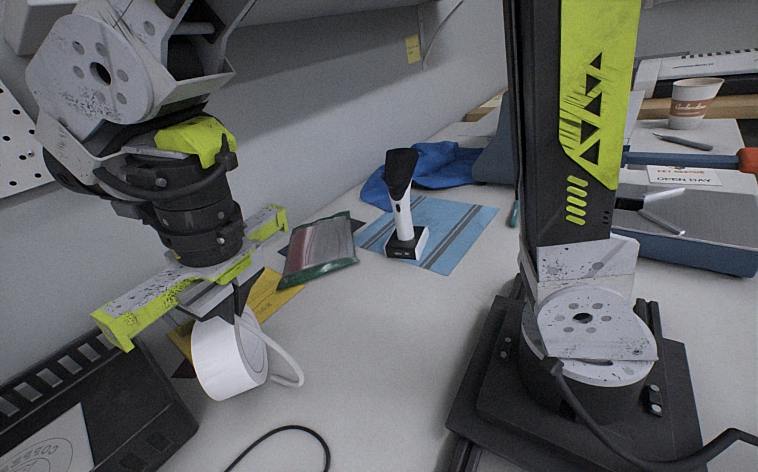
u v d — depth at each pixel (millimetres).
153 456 321
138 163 206
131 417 386
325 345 427
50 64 168
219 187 237
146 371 446
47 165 217
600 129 140
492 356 321
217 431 353
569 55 126
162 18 149
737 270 380
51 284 455
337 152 837
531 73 135
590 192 158
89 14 154
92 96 175
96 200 474
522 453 258
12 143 385
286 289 546
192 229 235
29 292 439
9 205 407
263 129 659
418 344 399
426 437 306
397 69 956
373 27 842
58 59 166
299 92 707
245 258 282
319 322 466
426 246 574
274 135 682
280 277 581
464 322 414
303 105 723
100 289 501
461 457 270
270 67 642
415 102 1067
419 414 326
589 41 123
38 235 434
